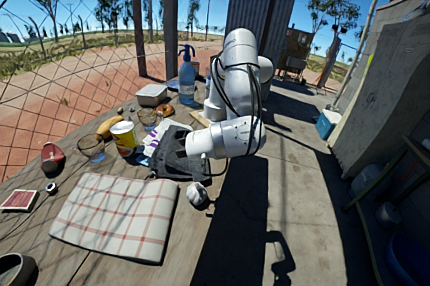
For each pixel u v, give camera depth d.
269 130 2.176
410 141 0.645
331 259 0.859
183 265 0.266
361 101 1.426
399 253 0.667
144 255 0.252
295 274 0.793
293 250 0.919
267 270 0.813
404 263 0.620
